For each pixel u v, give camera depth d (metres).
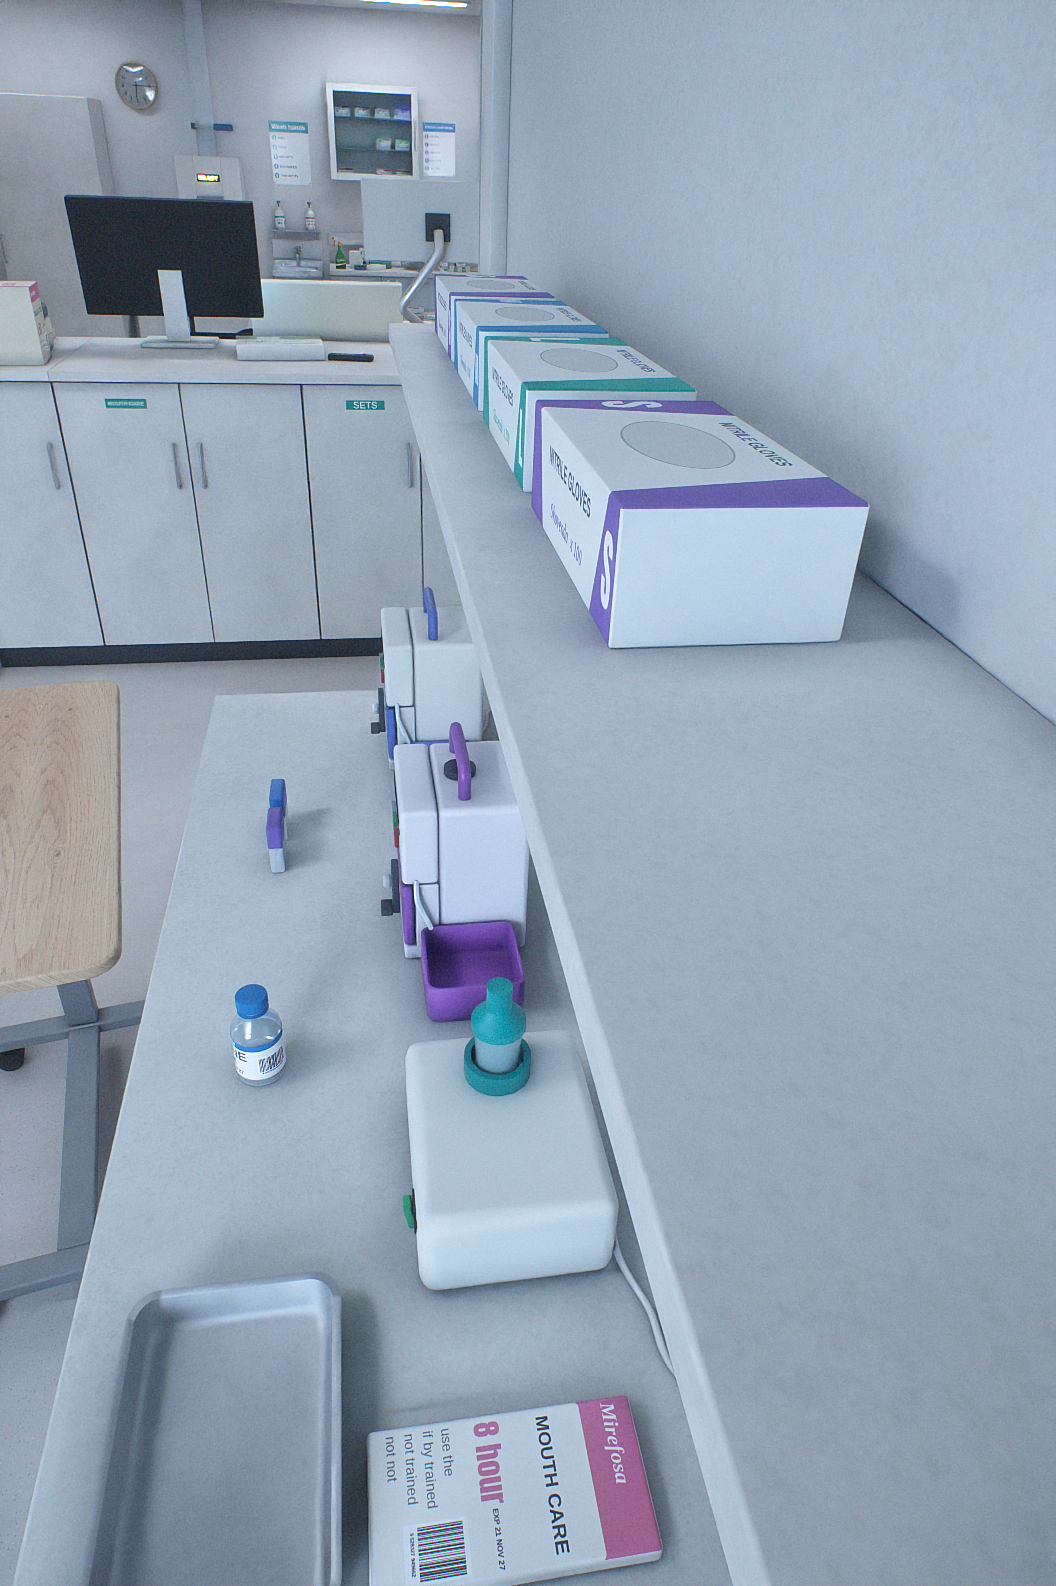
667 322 0.935
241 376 3.273
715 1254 0.216
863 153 0.570
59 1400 0.725
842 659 0.484
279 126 7.781
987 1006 0.284
